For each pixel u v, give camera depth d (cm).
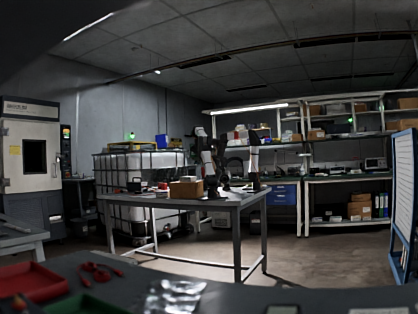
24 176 262.1
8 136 245.2
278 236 345.4
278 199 341.6
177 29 399.2
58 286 43.1
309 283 196.4
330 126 392.6
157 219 342.9
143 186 243.7
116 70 562.7
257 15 362.8
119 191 234.4
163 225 353.8
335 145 378.8
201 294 48.9
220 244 330.1
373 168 327.3
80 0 14.5
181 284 53.2
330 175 325.0
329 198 380.6
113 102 569.5
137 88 643.1
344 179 305.7
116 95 578.3
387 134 343.9
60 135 322.0
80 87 486.8
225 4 330.4
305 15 356.4
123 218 341.7
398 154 176.7
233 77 682.1
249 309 41.8
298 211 329.0
